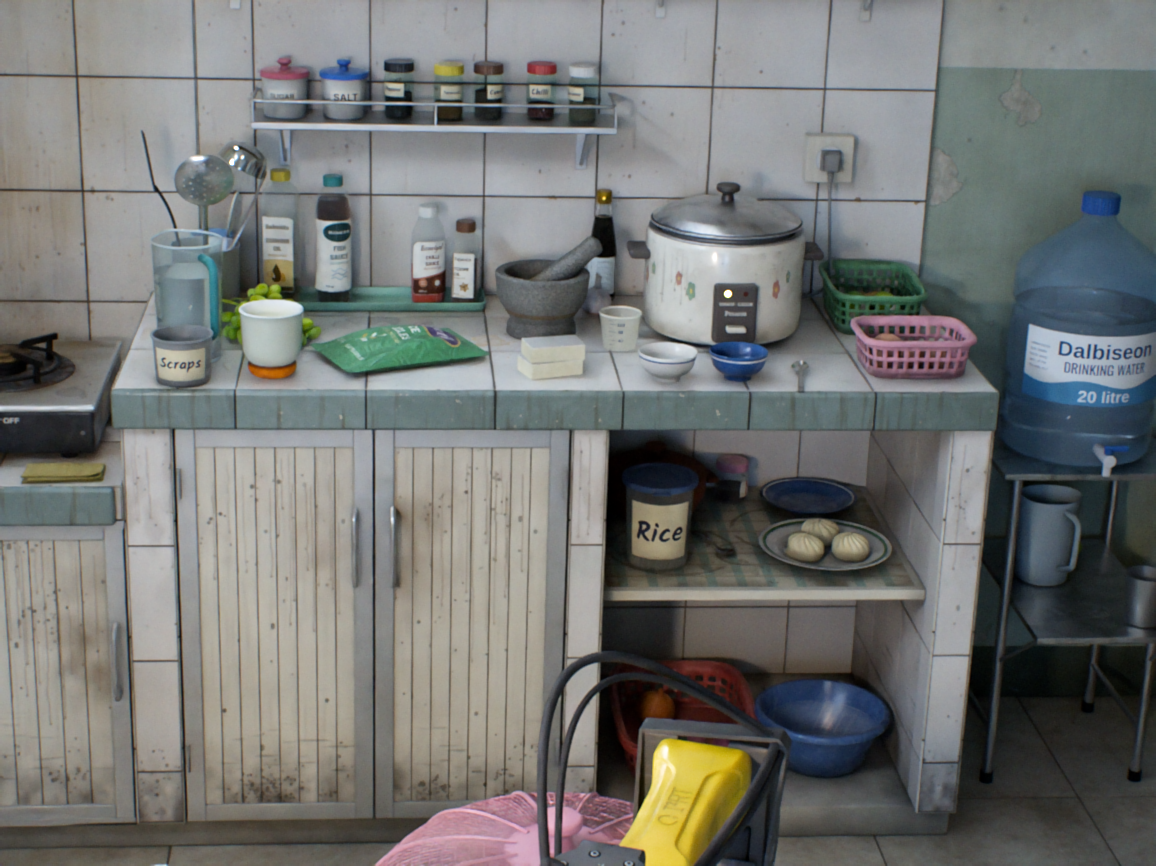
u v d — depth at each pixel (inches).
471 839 71.50
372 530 131.67
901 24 145.68
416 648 134.77
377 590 133.05
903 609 145.24
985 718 151.41
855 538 142.06
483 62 142.13
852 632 161.05
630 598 137.35
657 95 145.98
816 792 144.09
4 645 132.71
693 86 145.91
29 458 133.42
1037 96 148.47
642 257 139.07
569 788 139.02
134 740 135.34
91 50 141.91
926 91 147.44
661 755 55.53
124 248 146.60
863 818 142.91
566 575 134.43
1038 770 153.08
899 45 146.16
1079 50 147.61
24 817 136.68
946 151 149.28
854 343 140.90
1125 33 147.47
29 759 135.48
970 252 151.93
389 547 132.14
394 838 140.56
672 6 144.00
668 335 139.07
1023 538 148.65
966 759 154.31
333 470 130.27
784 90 146.56
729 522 149.02
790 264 137.61
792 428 130.91
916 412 131.19
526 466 131.20
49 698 134.17
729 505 152.15
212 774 136.61
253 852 139.04
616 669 153.46
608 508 150.86
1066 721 160.61
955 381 133.69
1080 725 160.05
